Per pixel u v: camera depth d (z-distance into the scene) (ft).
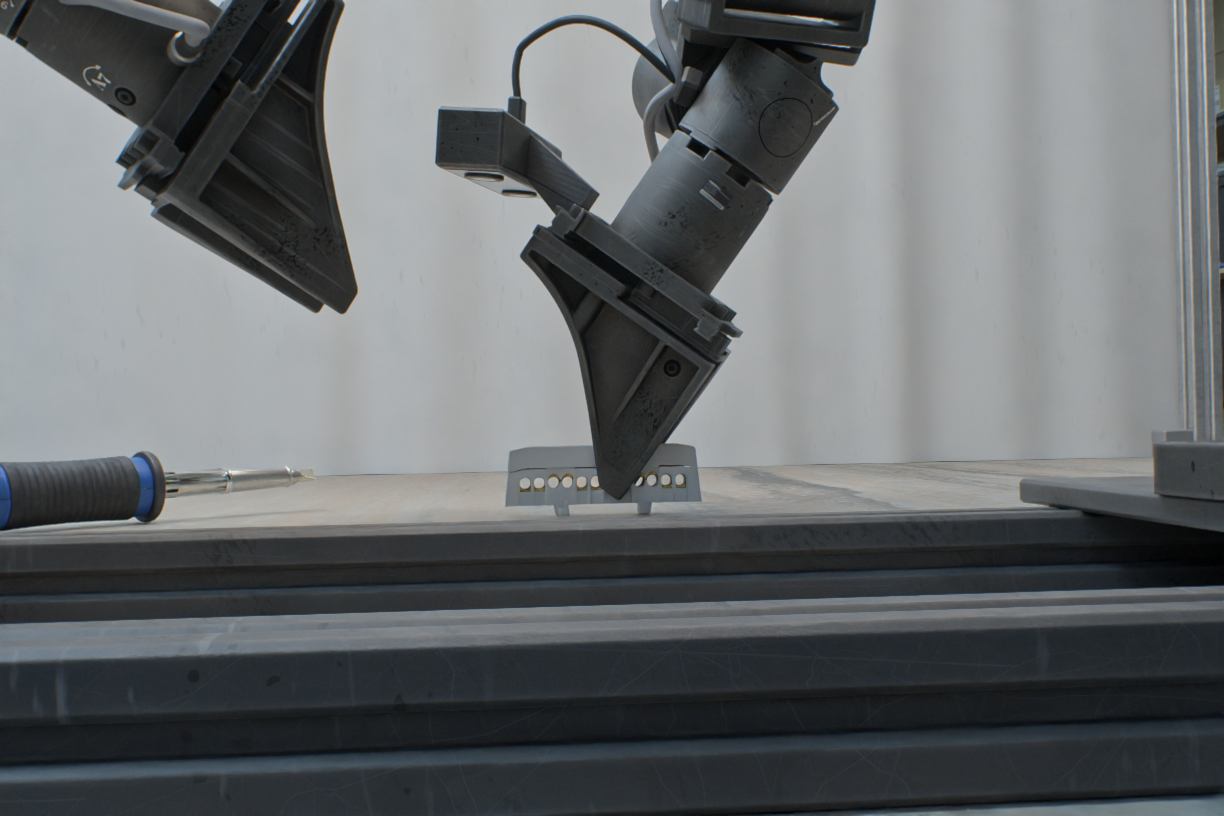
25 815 0.424
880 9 4.152
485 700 0.436
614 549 0.918
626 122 4.115
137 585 0.903
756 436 4.100
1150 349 4.234
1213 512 0.767
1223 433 4.117
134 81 1.584
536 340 4.067
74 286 3.954
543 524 0.926
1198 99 4.142
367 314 4.063
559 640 0.439
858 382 4.153
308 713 0.434
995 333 4.187
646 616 0.482
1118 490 0.890
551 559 0.917
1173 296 4.253
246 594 0.898
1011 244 4.190
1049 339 4.218
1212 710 0.469
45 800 0.424
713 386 4.096
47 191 3.957
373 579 0.916
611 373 1.942
